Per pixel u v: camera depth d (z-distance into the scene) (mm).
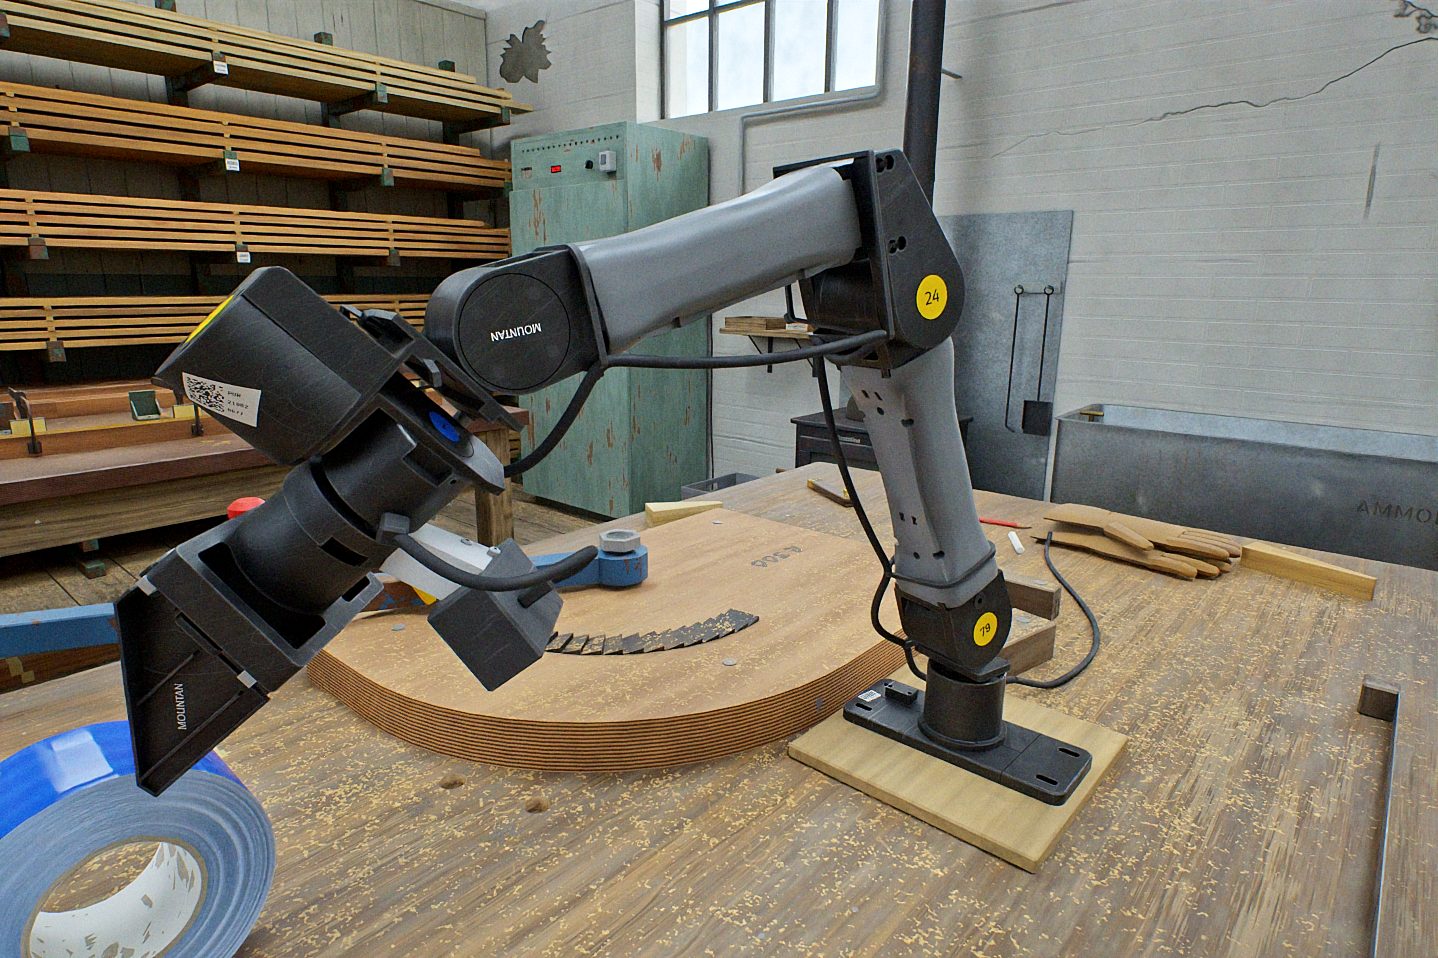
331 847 555
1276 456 2208
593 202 3680
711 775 639
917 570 598
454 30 4744
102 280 3677
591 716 640
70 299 3149
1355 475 2102
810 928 489
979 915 500
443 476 367
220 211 3533
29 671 2042
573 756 639
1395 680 802
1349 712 741
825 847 559
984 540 592
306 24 4147
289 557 361
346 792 614
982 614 607
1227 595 1017
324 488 360
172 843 416
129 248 3265
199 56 3325
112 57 3319
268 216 3809
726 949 473
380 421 356
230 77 3638
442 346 382
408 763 652
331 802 603
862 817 591
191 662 363
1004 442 3213
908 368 510
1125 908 507
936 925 492
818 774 642
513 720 636
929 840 567
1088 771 626
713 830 576
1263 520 2252
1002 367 3168
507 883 524
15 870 369
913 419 532
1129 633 904
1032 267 3031
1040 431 3070
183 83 3588
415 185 4404
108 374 3747
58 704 736
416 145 4089
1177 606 981
